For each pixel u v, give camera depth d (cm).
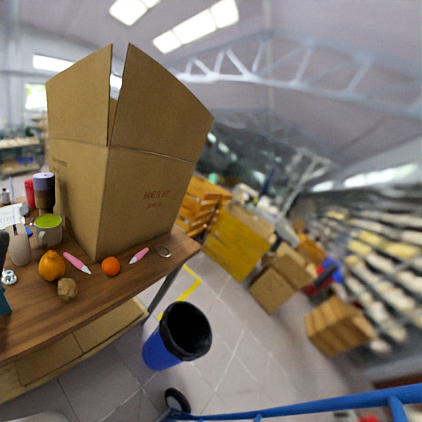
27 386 61.3
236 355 94.0
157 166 35.6
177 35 248.6
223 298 137.0
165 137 30.0
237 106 547.4
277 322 117.3
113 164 28.2
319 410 10.9
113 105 48.2
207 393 76.1
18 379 62.6
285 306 136.3
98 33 277.0
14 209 64.2
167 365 74.8
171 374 86.5
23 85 349.6
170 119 26.6
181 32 234.6
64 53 326.3
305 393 60.3
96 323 85.6
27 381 59.7
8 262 42.2
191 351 69.2
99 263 46.2
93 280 41.5
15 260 39.4
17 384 60.9
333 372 65.5
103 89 18.9
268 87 300.6
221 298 136.7
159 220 53.8
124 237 46.6
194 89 542.9
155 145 30.4
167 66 408.6
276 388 69.5
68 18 213.8
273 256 127.2
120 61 418.4
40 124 470.5
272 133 647.5
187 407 57.6
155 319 115.4
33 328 30.4
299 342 97.0
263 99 383.9
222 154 1390.1
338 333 68.2
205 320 69.9
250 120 635.0
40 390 74.0
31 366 64.9
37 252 46.5
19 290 36.3
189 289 141.0
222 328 112.1
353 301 91.0
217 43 224.6
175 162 38.6
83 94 22.8
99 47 345.5
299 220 402.6
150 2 163.0
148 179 36.9
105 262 41.8
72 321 32.8
